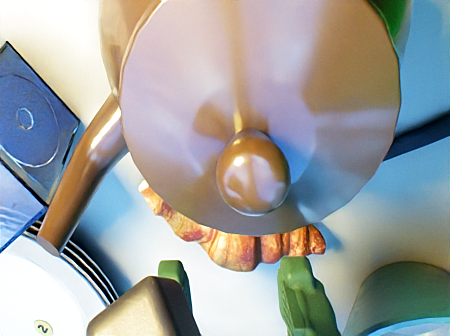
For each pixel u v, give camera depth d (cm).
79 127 31.4
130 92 14.4
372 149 13.0
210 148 13.3
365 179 13.7
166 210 29.6
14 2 27.9
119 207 34.2
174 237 34.1
